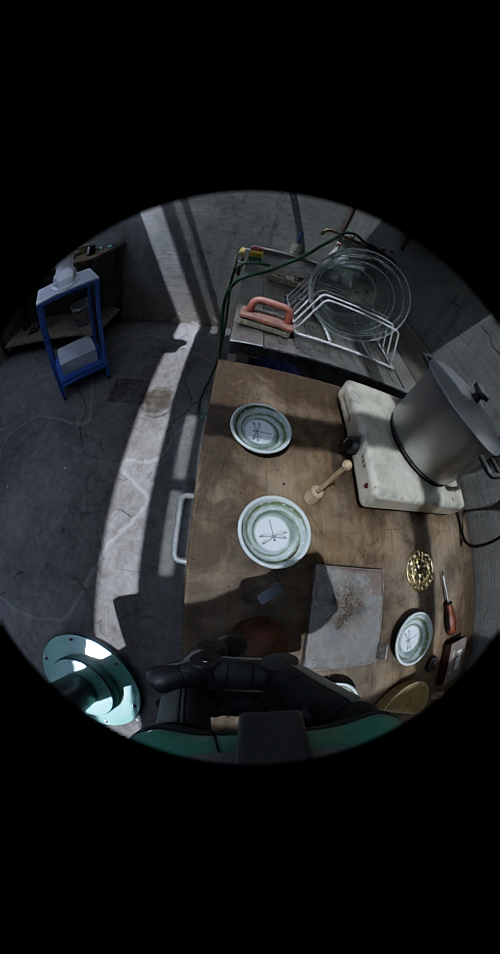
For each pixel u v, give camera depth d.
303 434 0.426
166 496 1.221
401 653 0.275
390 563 0.354
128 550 1.057
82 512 1.068
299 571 0.319
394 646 0.288
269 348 0.529
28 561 0.859
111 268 1.271
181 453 1.346
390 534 0.378
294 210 0.922
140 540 1.093
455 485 0.393
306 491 0.377
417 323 0.624
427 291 0.526
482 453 0.262
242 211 0.956
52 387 1.334
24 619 0.701
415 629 0.299
